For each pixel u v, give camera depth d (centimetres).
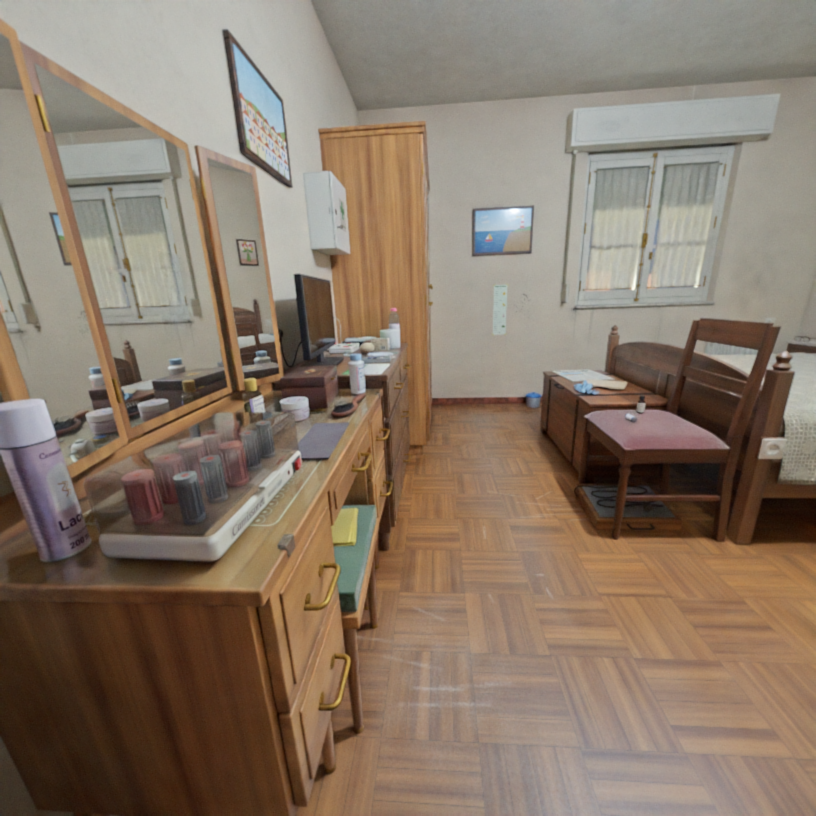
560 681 104.2
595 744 89.4
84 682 48.8
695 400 182.3
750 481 148.8
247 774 52.0
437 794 81.5
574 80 276.5
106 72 72.4
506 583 140.3
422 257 219.7
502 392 369.8
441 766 86.3
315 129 199.1
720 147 306.7
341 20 208.8
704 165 308.3
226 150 113.7
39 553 46.8
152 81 84.2
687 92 291.3
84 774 54.5
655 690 100.9
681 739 89.8
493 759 87.2
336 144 205.7
